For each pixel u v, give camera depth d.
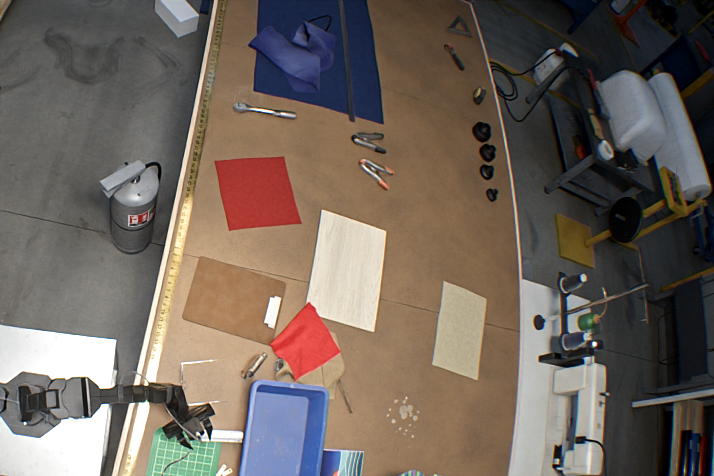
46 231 2.514
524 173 2.635
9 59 2.897
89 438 1.414
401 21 2.028
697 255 2.399
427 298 1.569
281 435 1.433
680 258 2.396
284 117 1.803
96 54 2.895
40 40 2.945
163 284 1.602
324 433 1.330
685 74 2.423
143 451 1.430
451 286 1.579
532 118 2.801
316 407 1.404
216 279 1.603
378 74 1.899
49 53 2.905
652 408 2.011
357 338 1.530
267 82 1.869
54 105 2.770
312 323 1.549
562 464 1.314
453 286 1.579
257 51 1.925
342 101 1.844
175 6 2.847
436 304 1.561
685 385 1.723
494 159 1.767
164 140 2.683
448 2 2.110
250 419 1.353
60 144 2.682
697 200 1.622
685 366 1.682
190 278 1.608
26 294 2.408
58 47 2.921
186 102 2.768
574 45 3.157
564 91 2.925
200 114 1.816
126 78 2.829
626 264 2.396
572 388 1.301
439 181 1.726
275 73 1.886
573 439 1.343
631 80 1.847
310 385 1.380
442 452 1.384
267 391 1.468
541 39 3.130
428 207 1.687
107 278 2.430
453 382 1.464
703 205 1.594
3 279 2.434
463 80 1.913
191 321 1.559
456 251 1.626
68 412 1.057
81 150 2.667
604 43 3.238
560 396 1.411
